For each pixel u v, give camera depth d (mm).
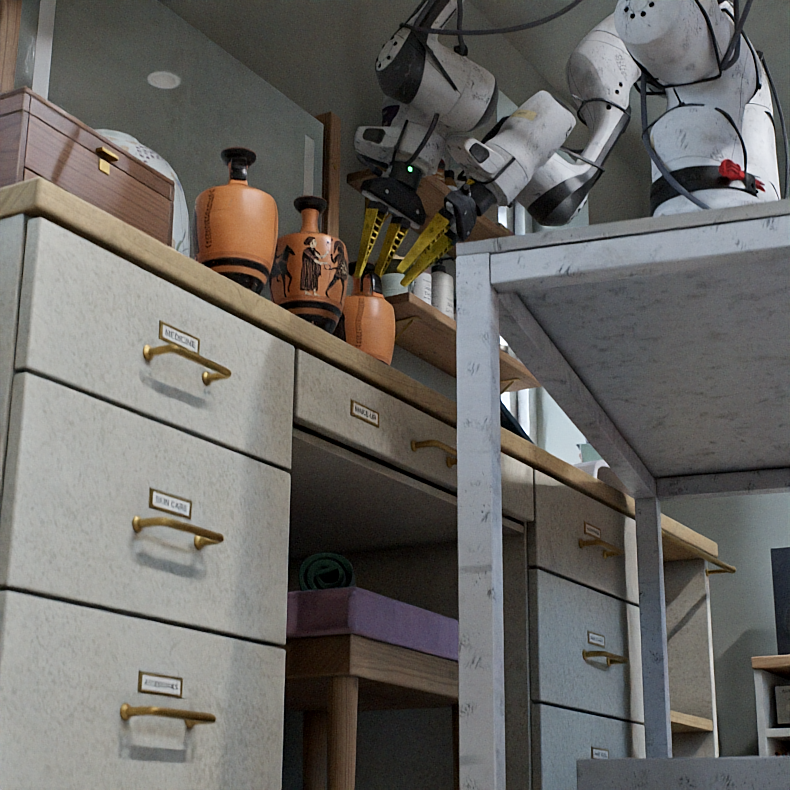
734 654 3909
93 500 1379
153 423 1472
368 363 1851
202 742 1463
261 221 1752
